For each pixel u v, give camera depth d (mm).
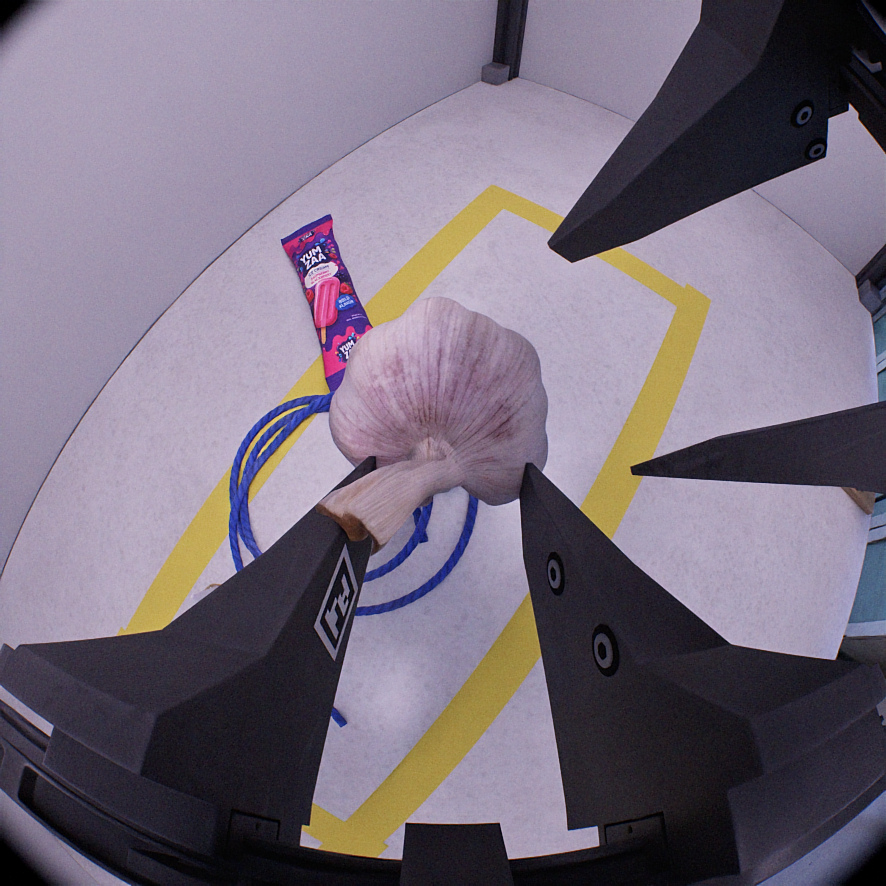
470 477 93
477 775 238
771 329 387
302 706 55
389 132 491
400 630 279
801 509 311
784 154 55
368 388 90
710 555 298
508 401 91
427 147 474
